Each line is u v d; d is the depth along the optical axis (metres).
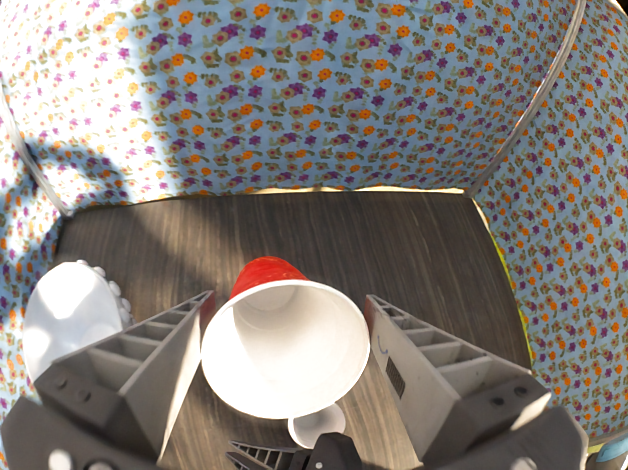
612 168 0.217
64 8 0.101
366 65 0.368
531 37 0.247
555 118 0.362
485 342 0.490
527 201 0.517
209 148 0.470
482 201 0.701
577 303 0.347
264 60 0.342
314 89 0.402
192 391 0.376
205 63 0.315
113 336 0.065
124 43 0.236
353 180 0.626
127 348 0.067
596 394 0.196
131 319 0.336
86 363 0.051
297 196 0.626
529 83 0.367
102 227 0.505
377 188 1.249
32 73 0.163
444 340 0.082
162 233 0.524
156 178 0.513
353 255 0.564
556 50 0.246
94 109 0.308
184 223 0.545
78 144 0.357
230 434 0.347
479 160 0.628
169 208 0.560
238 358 0.138
